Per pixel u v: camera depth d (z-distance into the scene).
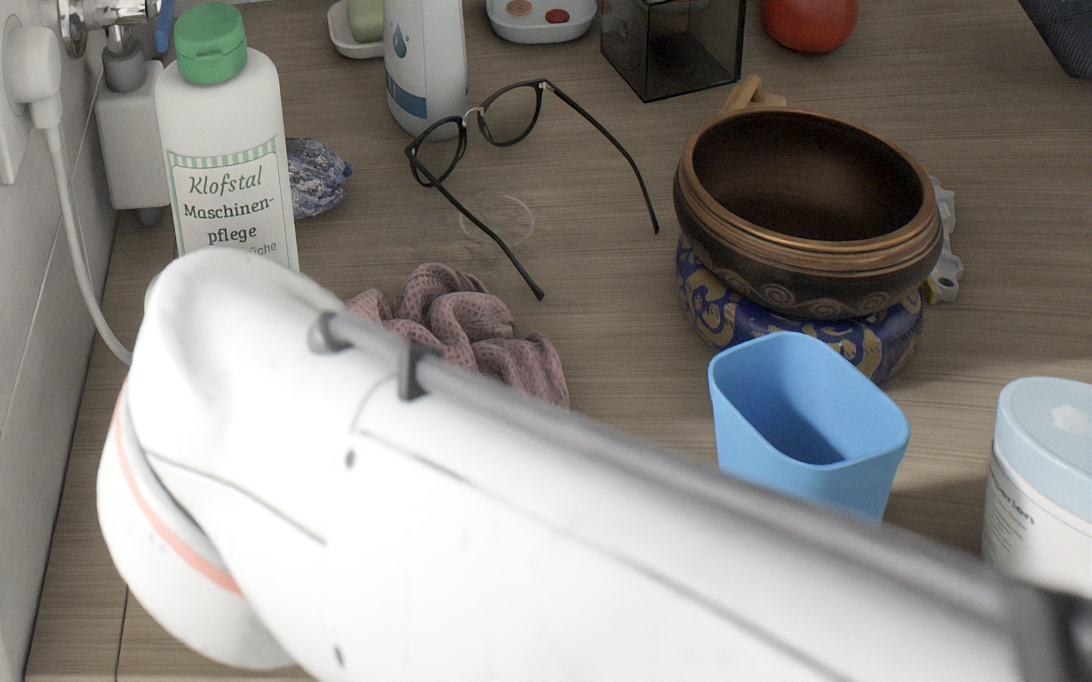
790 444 0.576
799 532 0.176
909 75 0.865
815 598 0.171
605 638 0.190
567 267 0.764
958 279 0.706
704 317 0.682
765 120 0.716
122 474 0.329
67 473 0.703
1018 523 0.531
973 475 0.611
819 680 0.163
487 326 0.706
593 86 0.921
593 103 0.903
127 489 0.326
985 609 0.157
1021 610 0.152
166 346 0.316
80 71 0.818
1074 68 0.824
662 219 0.785
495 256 0.785
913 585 0.163
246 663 0.317
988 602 0.157
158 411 0.314
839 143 0.703
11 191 0.641
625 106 0.892
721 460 0.556
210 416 0.300
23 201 0.662
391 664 0.236
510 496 0.219
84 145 0.814
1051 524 0.518
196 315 0.330
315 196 0.838
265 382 0.296
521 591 0.207
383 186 0.867
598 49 0.961
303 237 0.836
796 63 0.898
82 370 0.767
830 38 0.877
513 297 0.751
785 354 0.562
